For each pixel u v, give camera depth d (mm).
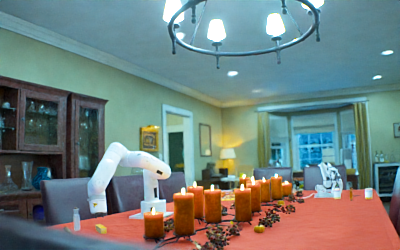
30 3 2710
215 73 5550
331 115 7534
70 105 3365
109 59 4399
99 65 4266
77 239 285
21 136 2735
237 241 1065
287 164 7945
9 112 2791
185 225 1066
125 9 3040
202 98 7300
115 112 4529
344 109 7294
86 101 3567
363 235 990
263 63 5008
